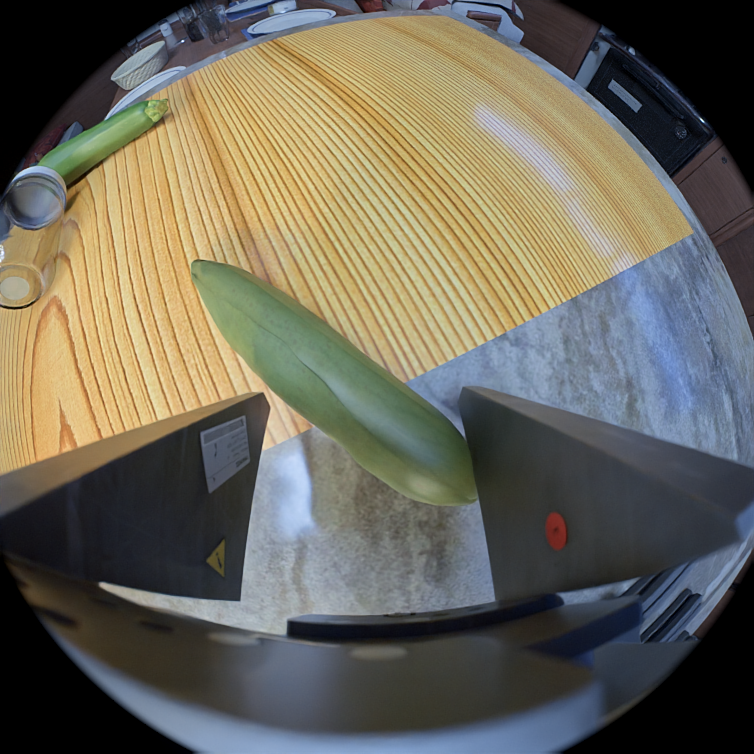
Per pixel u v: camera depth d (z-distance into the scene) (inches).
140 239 5.83
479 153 6.10
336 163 6.02
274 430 5.13
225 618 4.56
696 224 6.14
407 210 5.78
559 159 6.17
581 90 7.18
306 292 5.50
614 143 6.51
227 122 6.47
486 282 5.53
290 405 4.14
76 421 5.12
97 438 5.07
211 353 5.35
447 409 5.22
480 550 4.83
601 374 5.30
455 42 7.47
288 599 4.68
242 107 6.59
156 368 5.31
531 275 5.56
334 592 4.72
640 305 5.55
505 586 2.35
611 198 6.01
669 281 5.69
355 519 4.95
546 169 6.08
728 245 22.00
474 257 5.61
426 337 5.37
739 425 5.02
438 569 4.79
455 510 4.96
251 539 4.87
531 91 6.81
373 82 6.67
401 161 6.02
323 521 4.94
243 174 6.03
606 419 5.16
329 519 4.94
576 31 16.94
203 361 5.32
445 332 5.38
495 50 7.44
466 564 4.79
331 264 5.59
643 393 5.23
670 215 6.06
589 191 6.01
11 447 4.94
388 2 12.69
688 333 5.46
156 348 5.37
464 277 5.54
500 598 2.41
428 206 5.80
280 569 4.78
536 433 2.11
